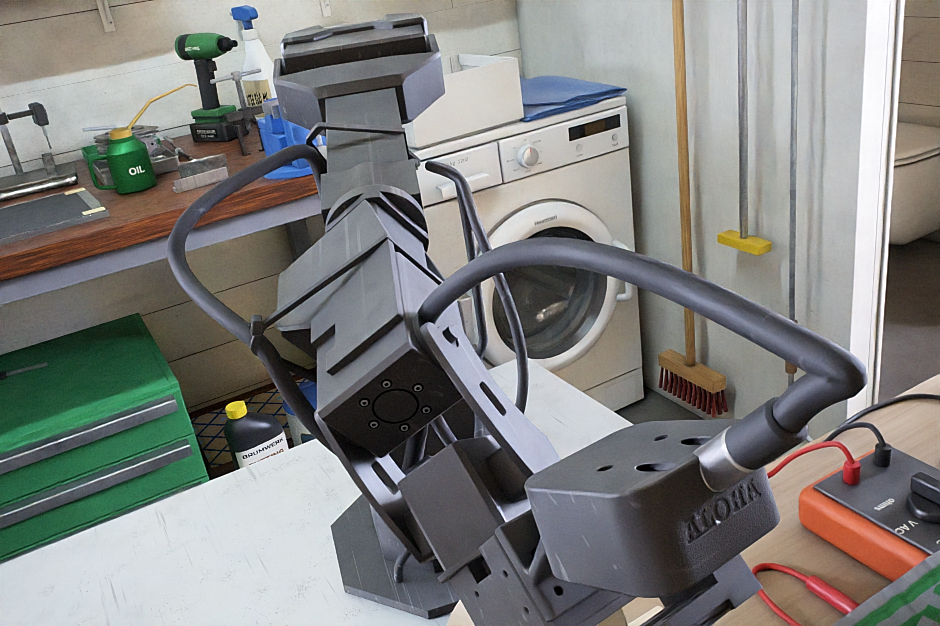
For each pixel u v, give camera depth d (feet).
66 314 6.847
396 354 0.939
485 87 6.083
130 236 4.715
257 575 2.506
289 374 1.131
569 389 3.222
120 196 5.259
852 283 5.583
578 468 0.710
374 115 1.521
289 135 4.781
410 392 0.970
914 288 9.131
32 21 6.137
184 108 6.815
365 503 2.702
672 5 5.878
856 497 1.668
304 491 2.859
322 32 1.854
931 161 8.760
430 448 2.390
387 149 1.412
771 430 0.569
